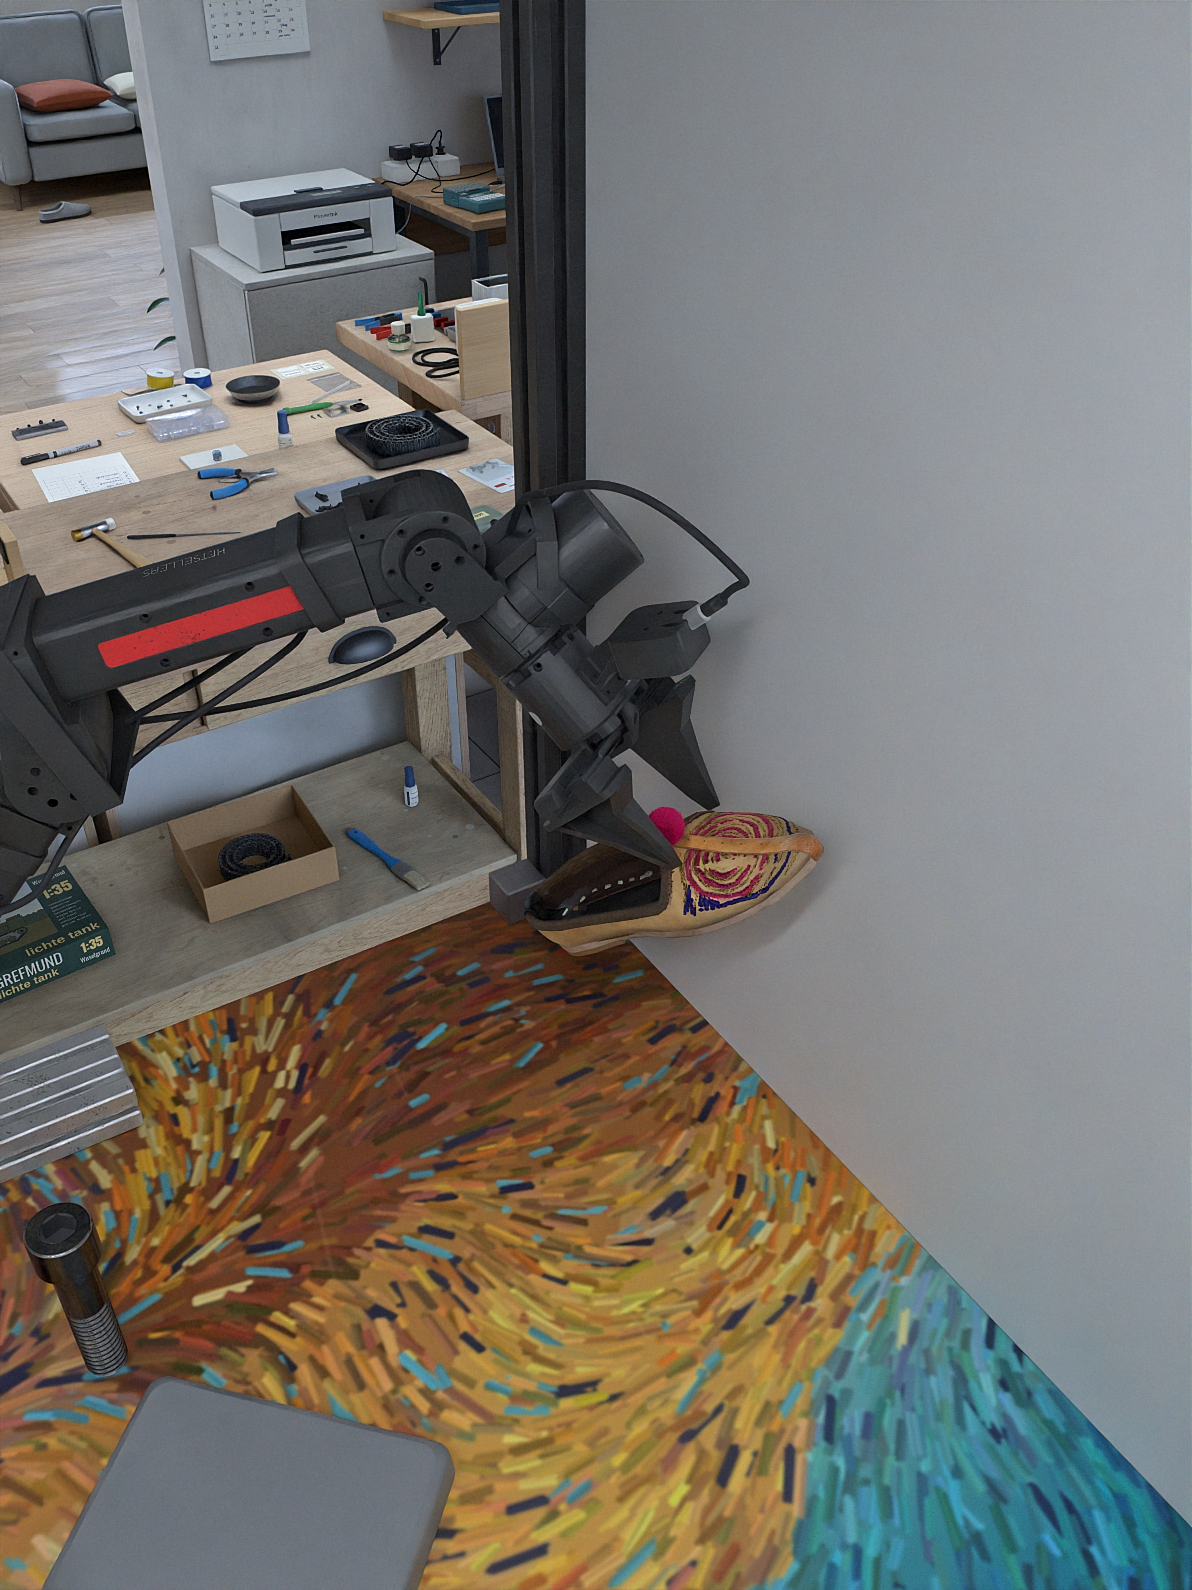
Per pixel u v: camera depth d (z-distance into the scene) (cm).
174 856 233.4
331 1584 75.0
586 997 115.5
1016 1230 85.7
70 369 502.0
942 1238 93.2
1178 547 59.8
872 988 91.1
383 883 227.8
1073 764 69.3
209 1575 75.3
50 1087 102.0
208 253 400.3
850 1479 82.4
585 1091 107.2
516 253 92.7
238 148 399.3
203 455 231.9
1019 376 64.4
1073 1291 82.6
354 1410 86.0
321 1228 96.9
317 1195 99.2
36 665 75.3
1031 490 66.0
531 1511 80.9
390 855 233.7
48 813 80.4
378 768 254.1
